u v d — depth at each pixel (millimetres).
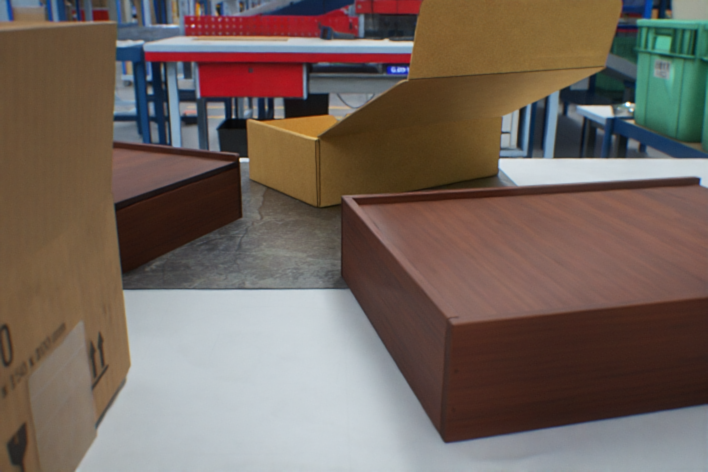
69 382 262
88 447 282
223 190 556
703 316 300
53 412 249
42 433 240
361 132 620
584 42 580
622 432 296
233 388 328
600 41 591
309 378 337
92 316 285
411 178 669
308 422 302
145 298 427
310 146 602
